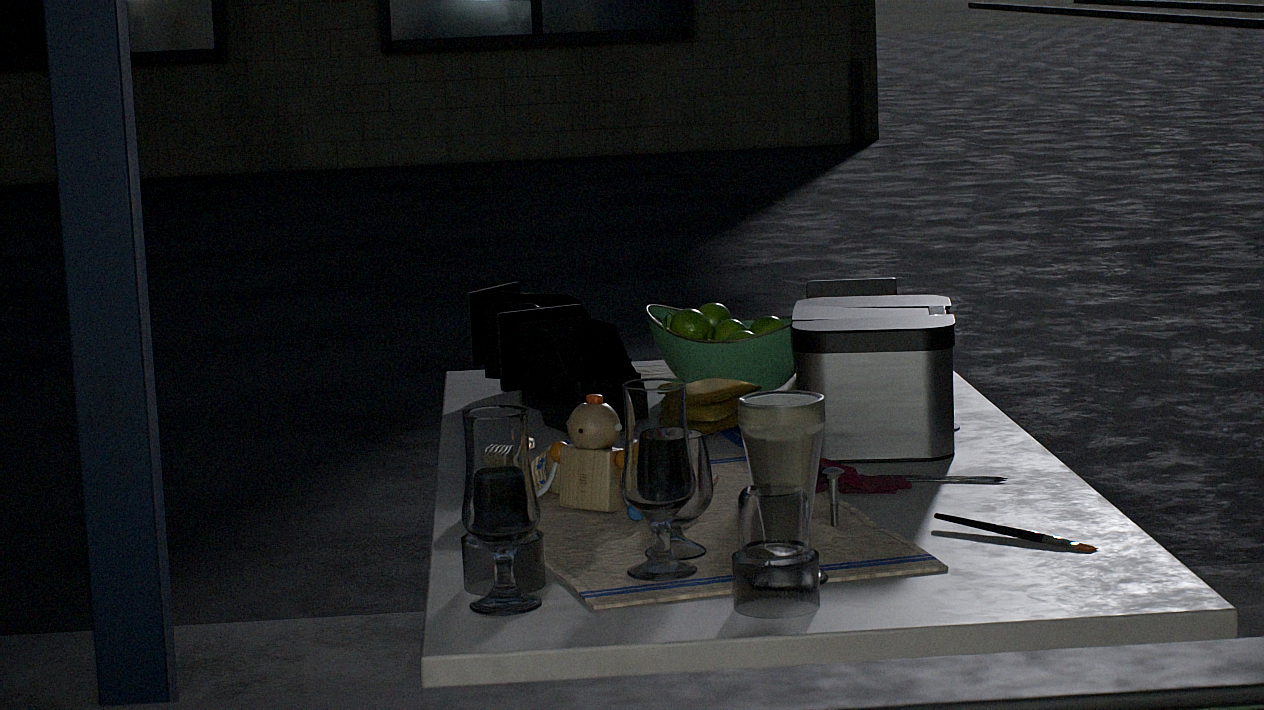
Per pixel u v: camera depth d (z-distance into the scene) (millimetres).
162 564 4129
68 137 3967
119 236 3997
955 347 8471
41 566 5835
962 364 8116
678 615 2297
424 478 6660
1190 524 5747
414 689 1270
